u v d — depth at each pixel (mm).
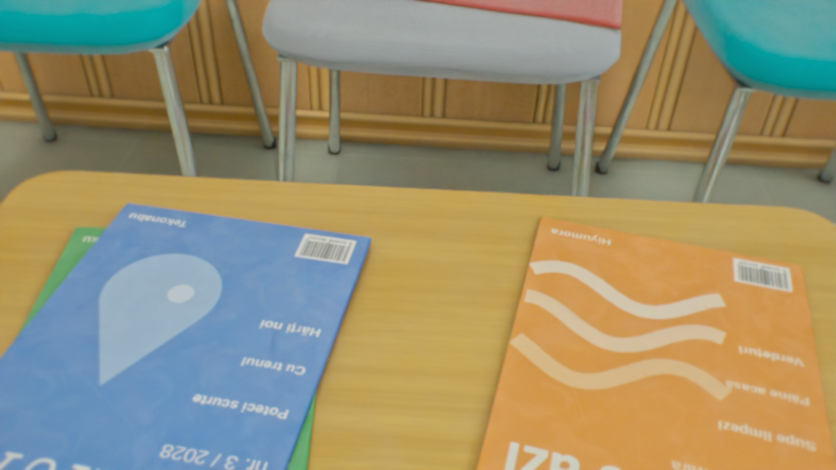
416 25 877
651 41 1245
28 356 516
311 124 1527
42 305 560
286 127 977
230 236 620
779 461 476
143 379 504
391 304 579
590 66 862
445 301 584
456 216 666
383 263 615
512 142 1519
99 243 608
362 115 1509
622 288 594
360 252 609
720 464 473
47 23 871
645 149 1512
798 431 494
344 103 1502
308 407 493
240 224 632
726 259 625
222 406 489
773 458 478
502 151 1528
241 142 1523
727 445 484
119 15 880
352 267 595
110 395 493
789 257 637
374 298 584
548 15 899
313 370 514
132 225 627
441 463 473
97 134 1529
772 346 551
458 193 693
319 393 512
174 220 633
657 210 682
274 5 915
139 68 1482
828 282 614
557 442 481
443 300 584
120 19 878
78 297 561
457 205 679
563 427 490
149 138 1524
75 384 499
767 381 526
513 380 519
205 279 580
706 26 948
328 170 1457
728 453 479
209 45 1443
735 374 530
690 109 1466
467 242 639
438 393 515
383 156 1501
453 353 543
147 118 1538
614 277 603
